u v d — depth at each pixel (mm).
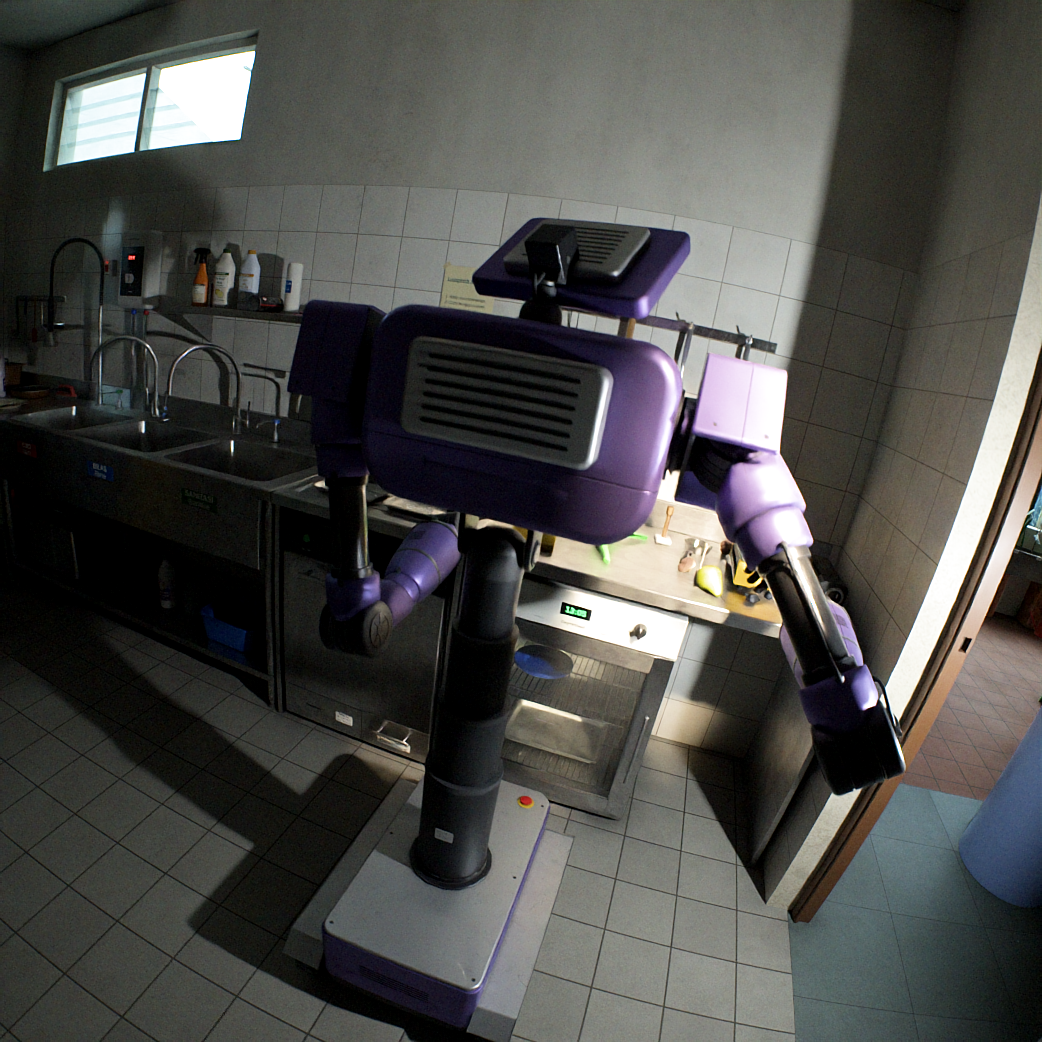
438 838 1240
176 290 2397
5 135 2289
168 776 1714
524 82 1765
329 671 1996
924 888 1732
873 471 1818
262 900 1396
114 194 2325
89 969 1053
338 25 1828
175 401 2566
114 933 1166
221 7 1890
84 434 2156
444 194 1974
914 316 1638
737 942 1509
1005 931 1528
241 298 2190
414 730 1983
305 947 1167
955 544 1192
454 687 1125
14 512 2508
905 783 2314
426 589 1333
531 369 812
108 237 2410
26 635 2170
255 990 1152
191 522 1970
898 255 1641
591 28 1641
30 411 2351
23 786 1476
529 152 1850
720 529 2090
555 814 1935
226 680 2258
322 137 2005
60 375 2772
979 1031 1183
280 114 2010
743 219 1748
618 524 897
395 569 1310
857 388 1821
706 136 1685
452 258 2047
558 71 1724
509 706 1183
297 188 2100
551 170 1854
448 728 1147
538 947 1270
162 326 2479
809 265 1738
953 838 1985
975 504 1152
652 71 1649
